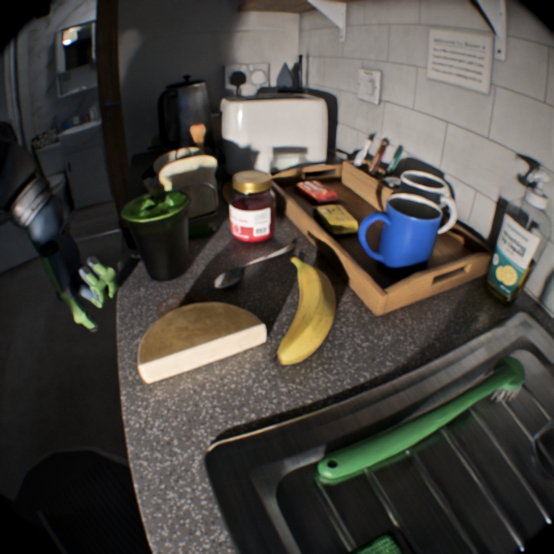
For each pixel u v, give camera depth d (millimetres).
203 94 775
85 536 536
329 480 239
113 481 711
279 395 307
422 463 244
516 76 330
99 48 1392
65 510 585
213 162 550
